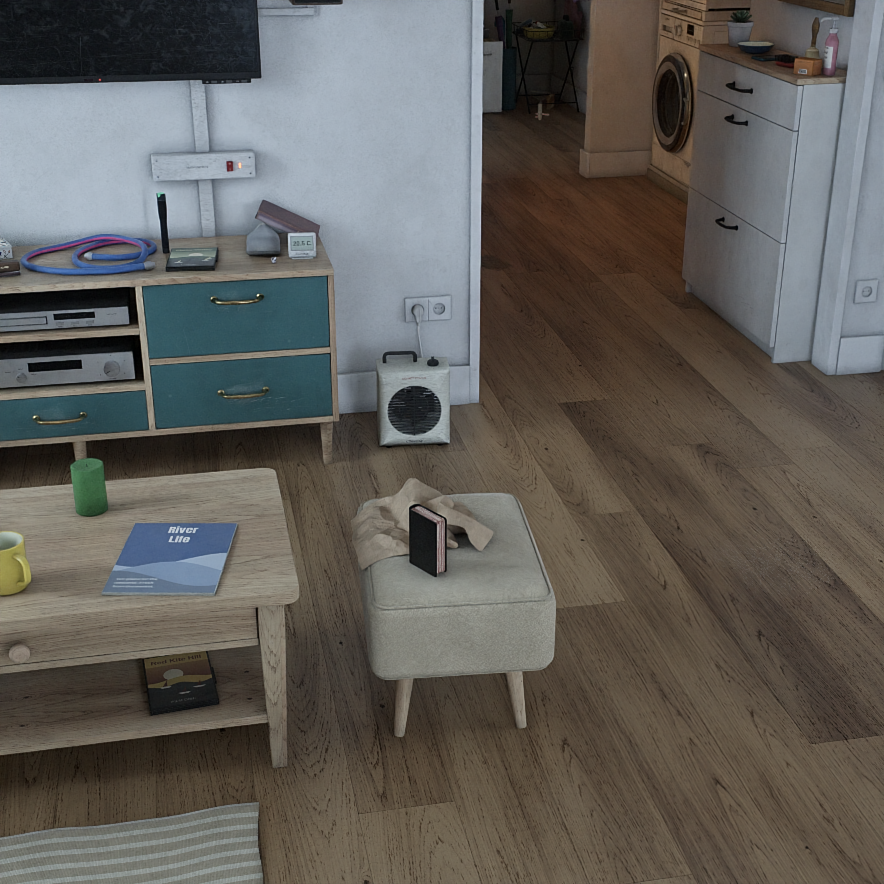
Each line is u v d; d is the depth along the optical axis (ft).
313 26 12.741
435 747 9.015
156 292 12.050
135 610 7.980
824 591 10.916
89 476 8.940
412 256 13.855
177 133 12.886
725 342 16.438
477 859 8.020
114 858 7.997
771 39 16.835
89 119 12.674
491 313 17.477
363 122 13.199
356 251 13.713
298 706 9.447
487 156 26.438
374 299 13.961
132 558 8.480
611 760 8.889
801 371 15.520
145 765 8.846
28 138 12.634
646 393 14.895
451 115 13.347
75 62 12.224
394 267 13.864
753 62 15.531
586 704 9.469
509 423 14.114
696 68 22.034
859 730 9.200
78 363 12.231
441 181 13.597
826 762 8.877
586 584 11.014
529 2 32.334
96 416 12.407
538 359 15.894
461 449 13.501
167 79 12.443
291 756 8.928
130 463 13.192
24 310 12.015
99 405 12.370
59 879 7.849
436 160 13.500
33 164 12.737
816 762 8.877
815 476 12.918
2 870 7.910
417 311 13.993
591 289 18.429
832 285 15.079
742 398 14.757
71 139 12.714
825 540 11.722
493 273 19.132
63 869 7.920
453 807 8.453
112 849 8.062
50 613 7.912
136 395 12.402
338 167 13.328
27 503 9.242
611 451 13.456
